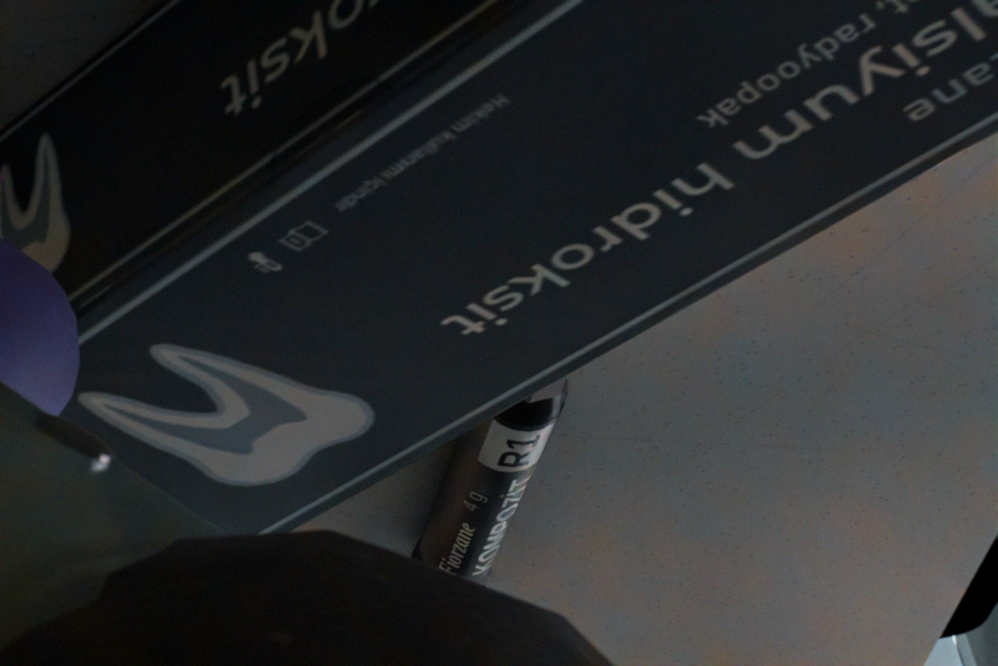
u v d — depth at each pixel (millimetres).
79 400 176
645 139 157
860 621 346
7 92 181
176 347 171
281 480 197
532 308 176
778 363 255
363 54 149
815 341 252
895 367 262
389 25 148
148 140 165
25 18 172
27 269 99
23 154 179
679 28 145
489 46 143
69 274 166
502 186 159
